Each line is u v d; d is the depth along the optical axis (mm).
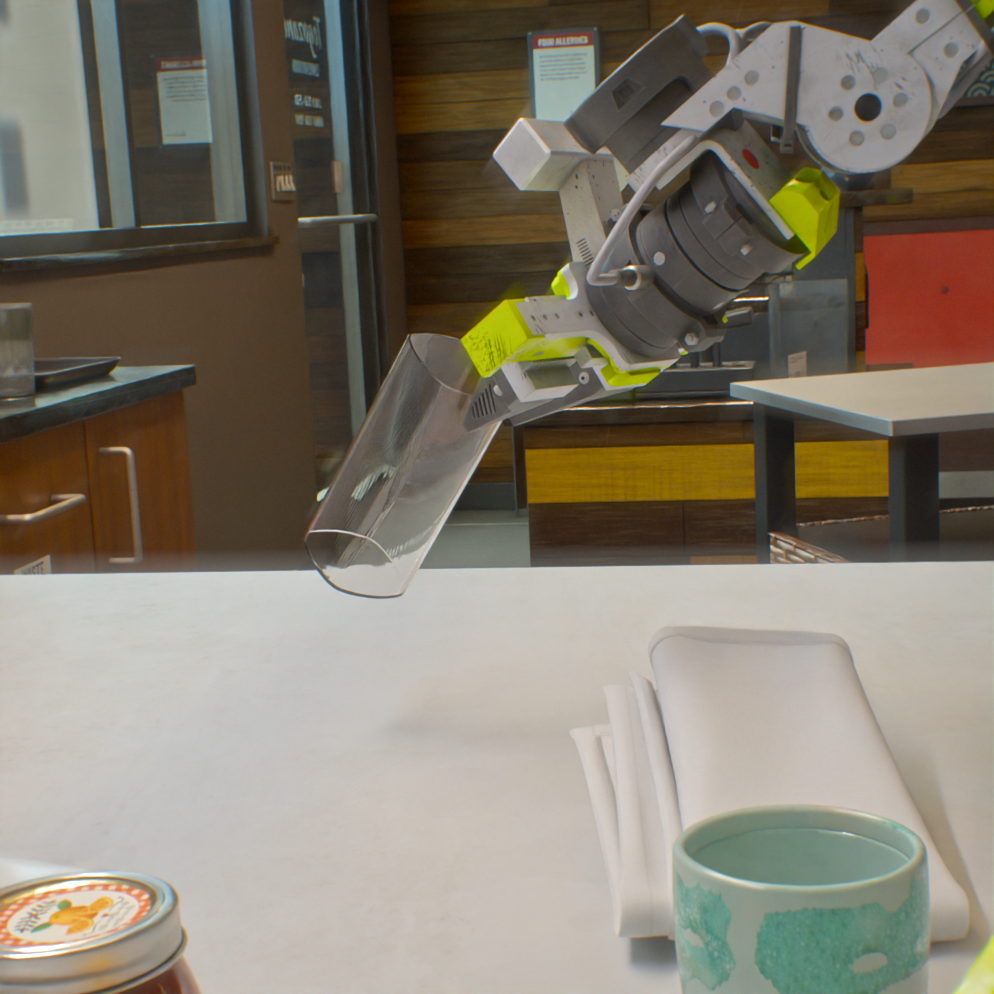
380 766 982
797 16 6408
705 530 3262
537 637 1253
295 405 5430
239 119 5128
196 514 4595
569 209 919
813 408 2107
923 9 829
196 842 880
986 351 6350
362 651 1238
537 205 6672
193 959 743
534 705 1085
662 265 875
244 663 1222
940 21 829
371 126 6419
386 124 6576
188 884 826
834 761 804
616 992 692
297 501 5432
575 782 939
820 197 857
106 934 553
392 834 876
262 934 764
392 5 6636
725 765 791
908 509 1955
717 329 896
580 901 782
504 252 6722
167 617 1373
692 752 800
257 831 890
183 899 808
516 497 6682
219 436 4772
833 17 6383
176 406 2778
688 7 6465
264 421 5140
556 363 907
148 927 558
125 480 2579
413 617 1332
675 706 844
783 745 821
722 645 907
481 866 828
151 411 2679
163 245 4424
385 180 6545
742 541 3254
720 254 863
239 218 5173
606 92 848
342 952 742
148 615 1384
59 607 1428
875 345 6413
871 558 2153
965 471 6131
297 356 5459
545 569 1481
